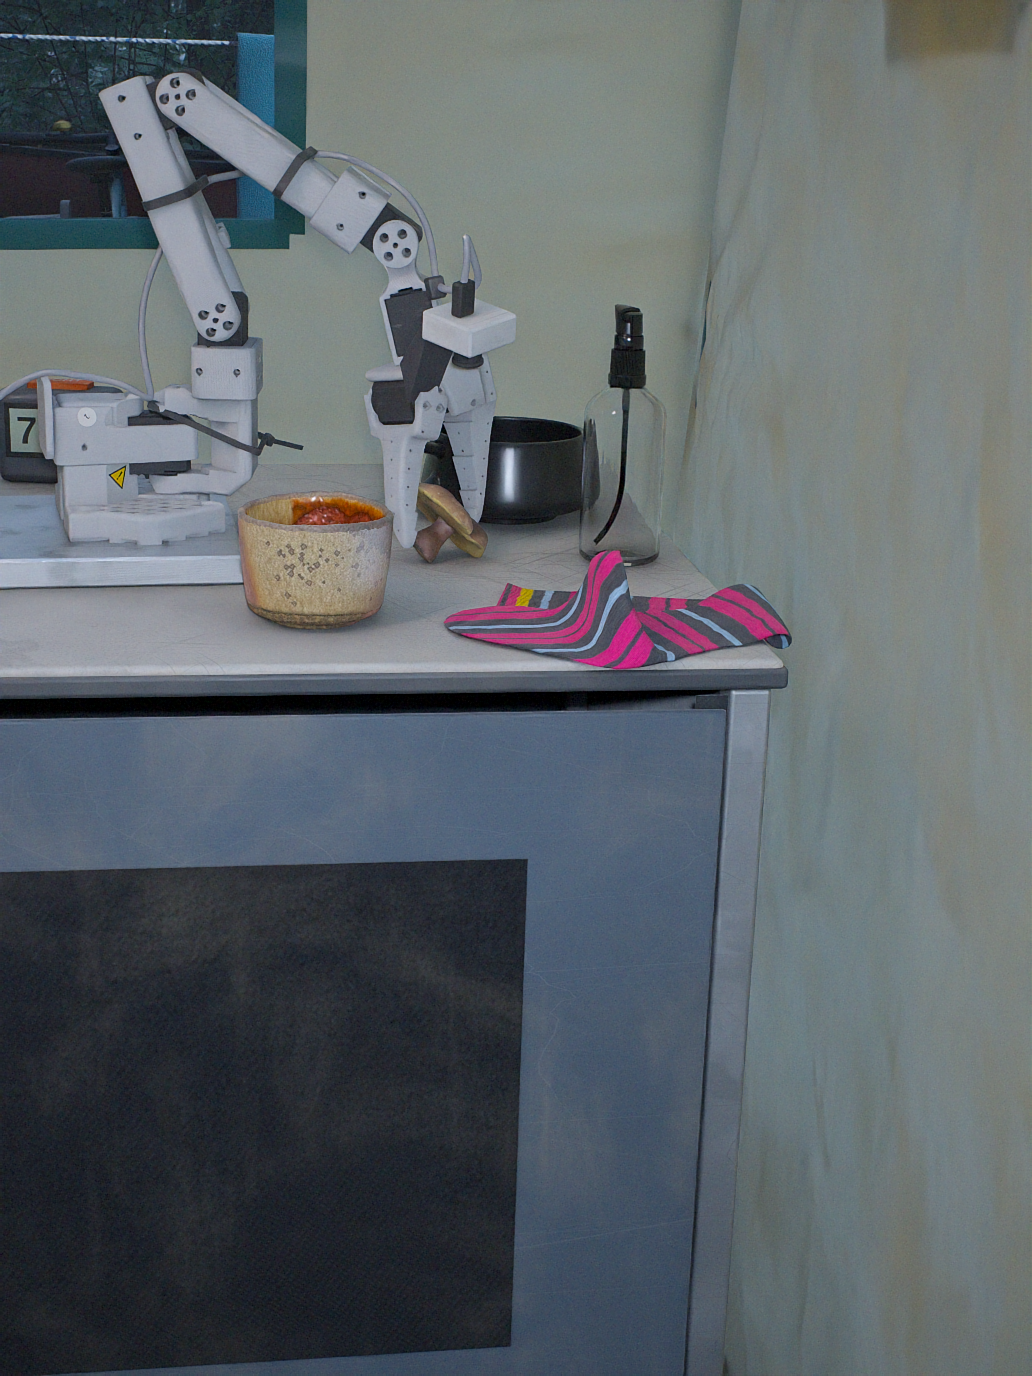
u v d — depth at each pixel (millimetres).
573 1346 1071
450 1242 1040
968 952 996
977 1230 990
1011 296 927
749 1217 1419
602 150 1452
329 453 1532
